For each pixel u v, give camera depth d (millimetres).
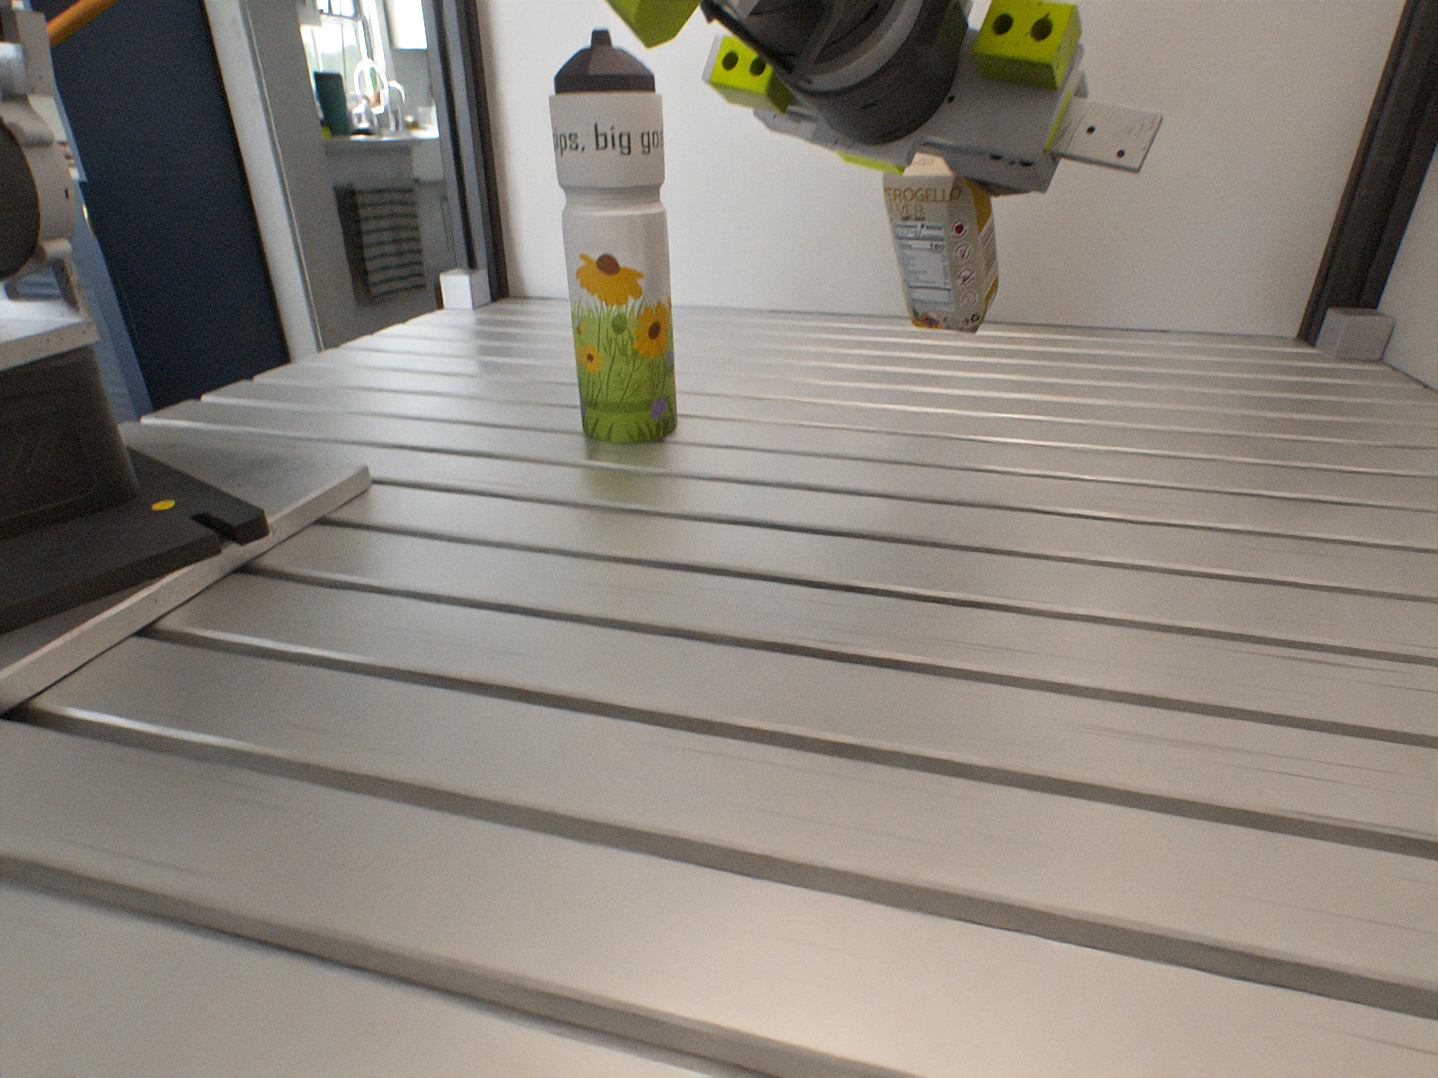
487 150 862
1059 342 750
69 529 347
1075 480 468
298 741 264
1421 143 651
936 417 557
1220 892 213
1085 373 656
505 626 325
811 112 346
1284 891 213
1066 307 803
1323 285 730
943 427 539
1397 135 652
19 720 287
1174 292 775
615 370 489
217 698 284
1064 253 783
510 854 223
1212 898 211
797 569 367
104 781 248
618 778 249
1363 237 687
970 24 722
